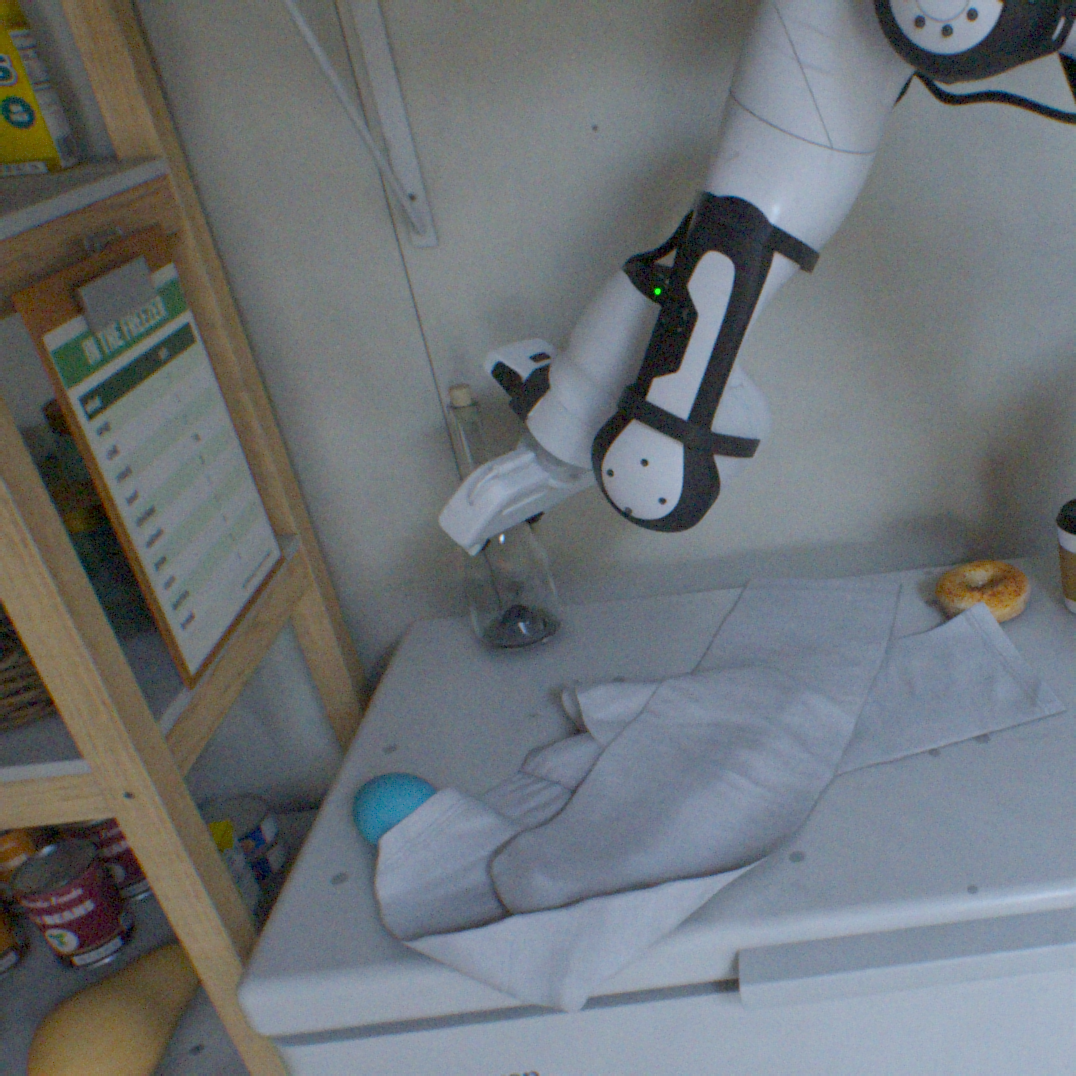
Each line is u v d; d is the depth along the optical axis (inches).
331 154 40.59
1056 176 43.83
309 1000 29.76
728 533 49.95
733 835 33.38
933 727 37.44
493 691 40.97
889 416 48.03
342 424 45.56
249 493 40.46
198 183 40.58
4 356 42.79
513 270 43.31
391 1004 30.16
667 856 32.23
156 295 35.20
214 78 38.99
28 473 29.31
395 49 39.17
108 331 32.84
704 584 51.10
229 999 37.95
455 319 43.99
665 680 38.97
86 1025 38.21
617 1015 31.57
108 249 33.38
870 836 33.22
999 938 30.39
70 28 37.77
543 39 39.53
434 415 45.80
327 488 46.84
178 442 36.04
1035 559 47.30
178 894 35.47
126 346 33.69
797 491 49.30
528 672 41.94
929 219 44.10
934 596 45.12
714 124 41.52
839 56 28.40
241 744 52.61
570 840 32.85
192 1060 41.54
